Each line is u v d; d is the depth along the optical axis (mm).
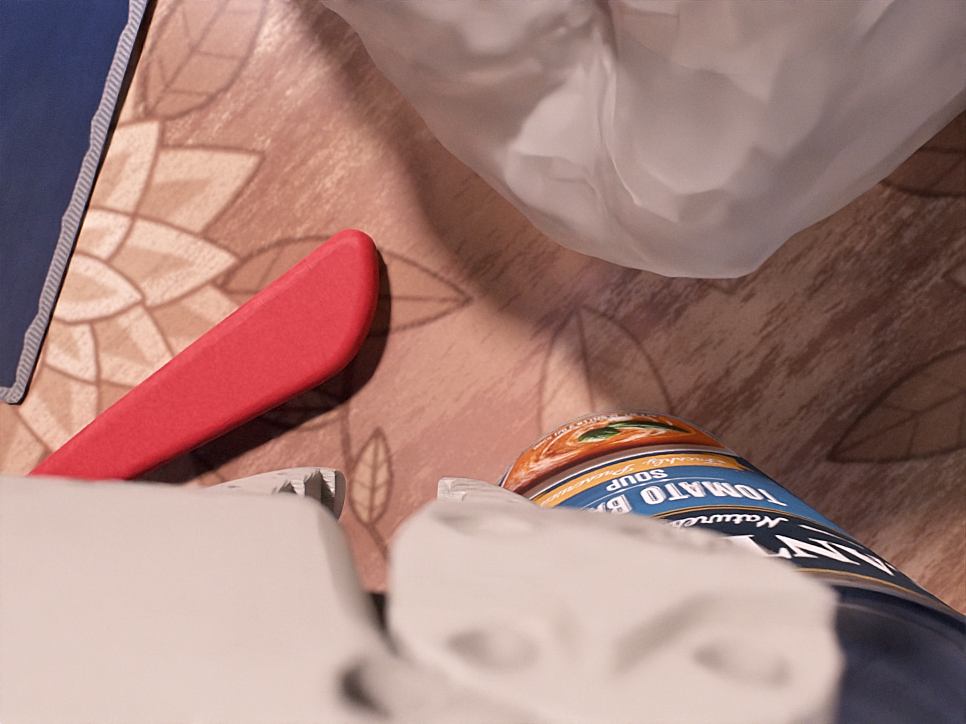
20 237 191
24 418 199
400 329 196
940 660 91
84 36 185
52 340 196
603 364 197
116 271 194
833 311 196
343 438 200
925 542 203
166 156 191
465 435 200
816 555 96
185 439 186
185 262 194
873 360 197
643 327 196
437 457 200
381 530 203
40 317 194
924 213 193
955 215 193
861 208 193
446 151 191
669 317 196
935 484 202
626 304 195
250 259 194
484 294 195
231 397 185
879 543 203
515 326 196
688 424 194
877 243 194
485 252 194
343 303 182
